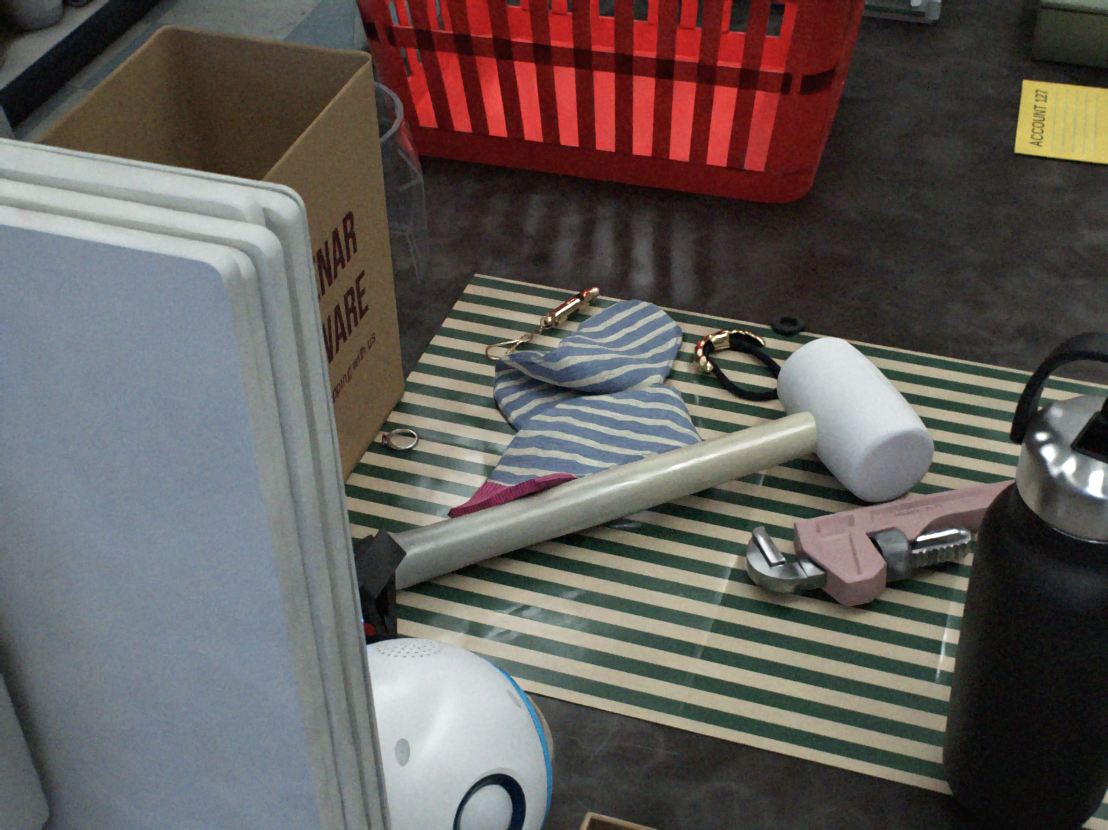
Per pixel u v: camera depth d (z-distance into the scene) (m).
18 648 0.340
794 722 0.888
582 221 1.276
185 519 0.296
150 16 3.500
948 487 1.031
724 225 1.268
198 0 3.556
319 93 0.988
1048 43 1.452
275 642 0.311
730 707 0.897
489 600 0.962
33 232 0.264
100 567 0.314
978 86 1.431
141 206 0.271
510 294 1.201
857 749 0.873
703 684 0.910
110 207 0.271
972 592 0.759
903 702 0.897
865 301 1.188
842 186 1.309
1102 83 1.431
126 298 0.266
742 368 1.128
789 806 0.846
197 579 0.306
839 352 1.036
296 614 0.309
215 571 0.303
